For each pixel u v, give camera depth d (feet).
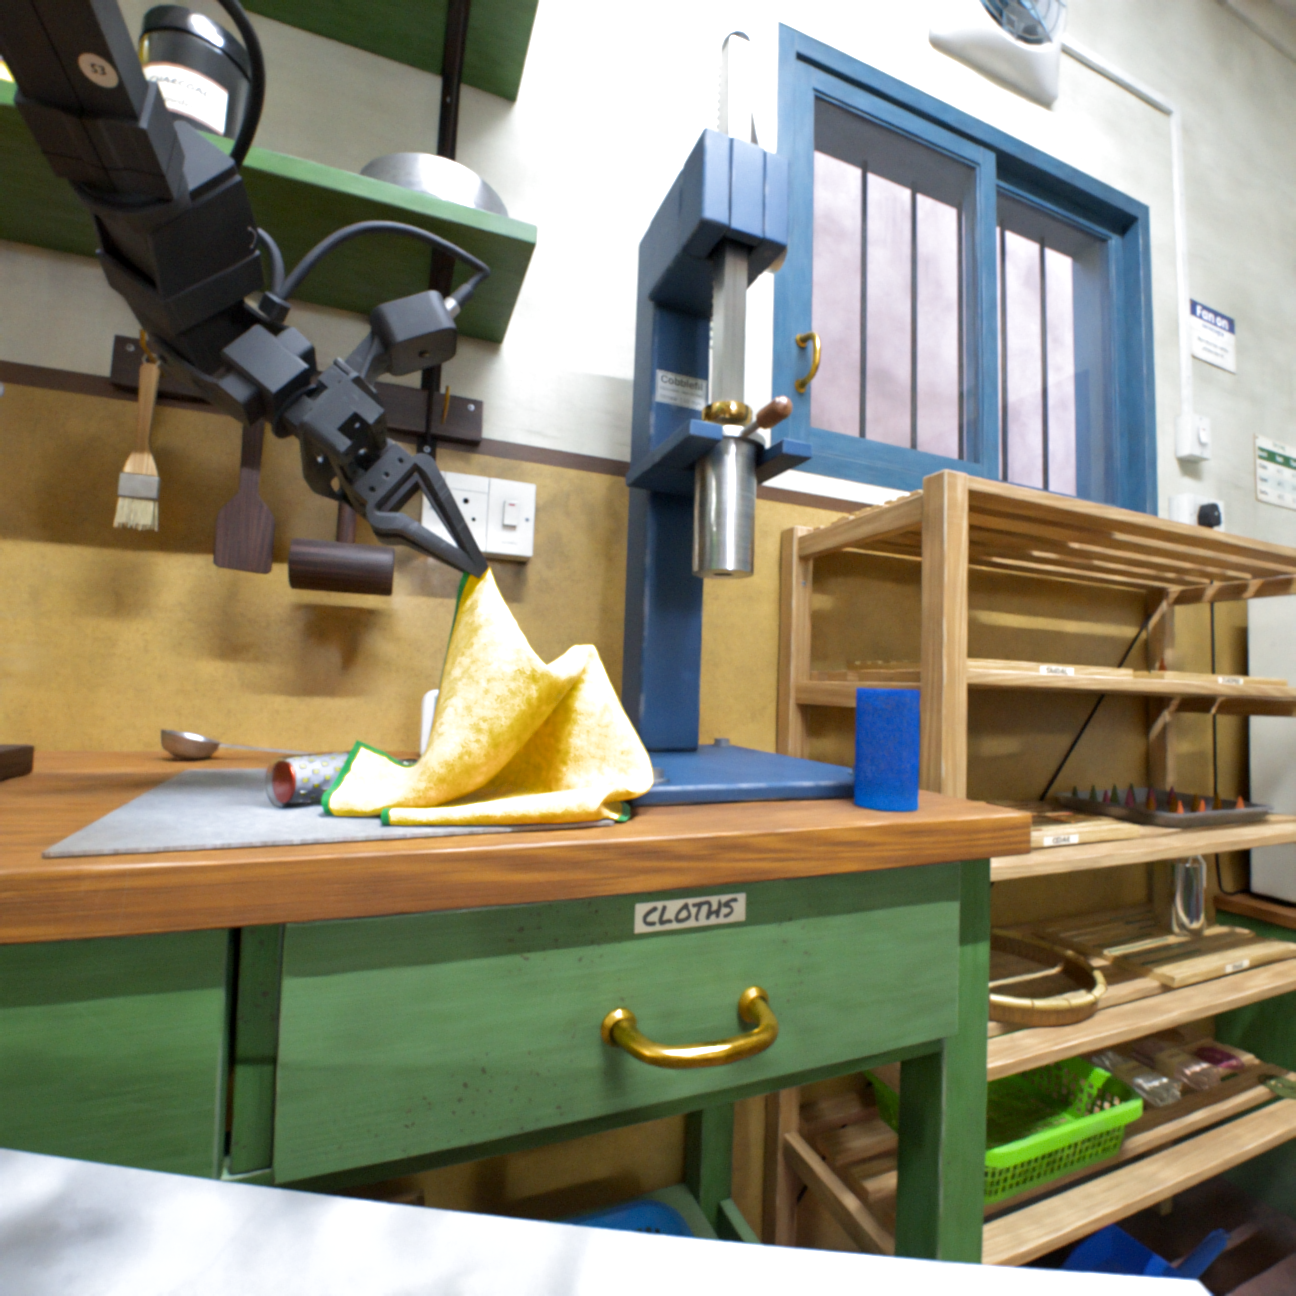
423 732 2.157
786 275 3.110
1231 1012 4.056
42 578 1.997
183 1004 0.915
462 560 1.346
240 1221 0.440
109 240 1.028
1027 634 3.622
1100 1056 3.216
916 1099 1.561
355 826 1.109
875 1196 2.402
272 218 1.876
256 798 1.318
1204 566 3.344
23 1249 0.405
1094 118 4.072
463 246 1.984
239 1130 0.976
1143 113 4.281
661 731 2.198
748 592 2.953
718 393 1.921
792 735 2.871
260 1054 0.992
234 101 1.805
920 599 3.335
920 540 2.920
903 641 3.281
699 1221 2.467
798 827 1.279
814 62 3.256
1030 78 3.737
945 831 1.414
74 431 2.042
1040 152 3.858
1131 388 4.221
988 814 1.481
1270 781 4.027
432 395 2.309
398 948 1.025
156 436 2.126
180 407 2.155
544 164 2.671
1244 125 4.777
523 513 2.461
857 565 3.191
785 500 3.048
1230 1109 2.935
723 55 2.010
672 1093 1.189
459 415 2.444
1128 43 4.260
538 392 2.623
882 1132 2.725
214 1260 0.408
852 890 1.358
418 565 2.424
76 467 2.040
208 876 0.903
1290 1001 3.784
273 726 2.223
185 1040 0.913
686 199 1.948
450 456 2.483
